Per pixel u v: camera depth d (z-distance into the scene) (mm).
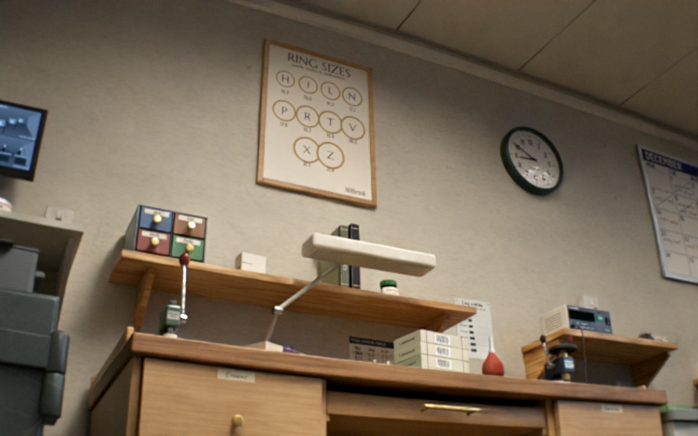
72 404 1853
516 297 2669
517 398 1749
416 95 2874
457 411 1655
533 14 2870
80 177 2127
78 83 2251
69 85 2234
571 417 1758
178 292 2104
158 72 2399
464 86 3019
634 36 2978
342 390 1629
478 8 2842
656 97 3367
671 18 2871
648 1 2787
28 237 1778
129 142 2247
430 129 2830
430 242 2600
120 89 2309
